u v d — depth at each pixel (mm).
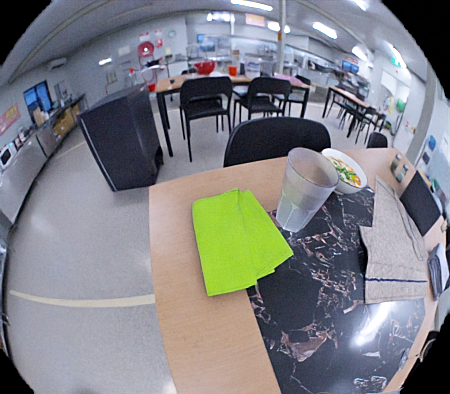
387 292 161
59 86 2146
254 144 504
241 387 131
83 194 1443
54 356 369
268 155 554
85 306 749
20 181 1190
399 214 272
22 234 1062
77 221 1211
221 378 142
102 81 3451
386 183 364
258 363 153
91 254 1010
